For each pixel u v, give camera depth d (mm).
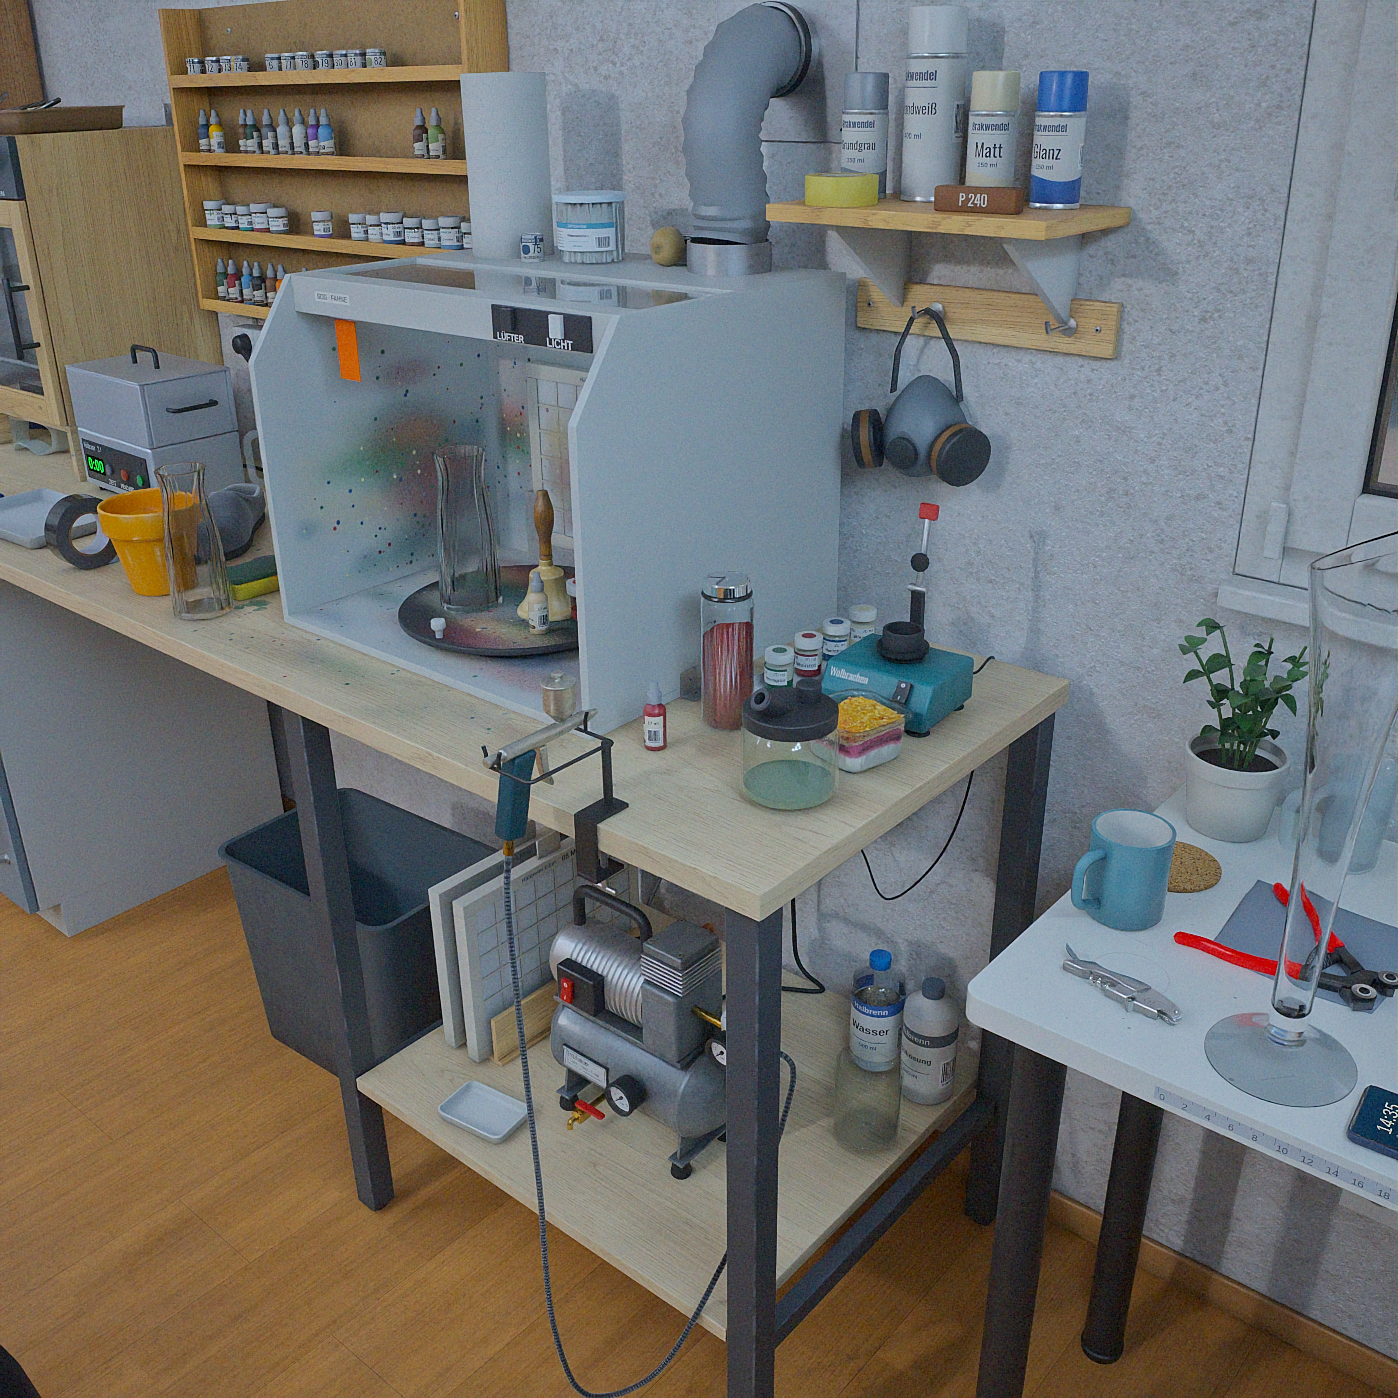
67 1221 2015
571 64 1890
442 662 1699
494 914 1882
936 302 1627
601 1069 1751
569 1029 1790
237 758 2894
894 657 1540
